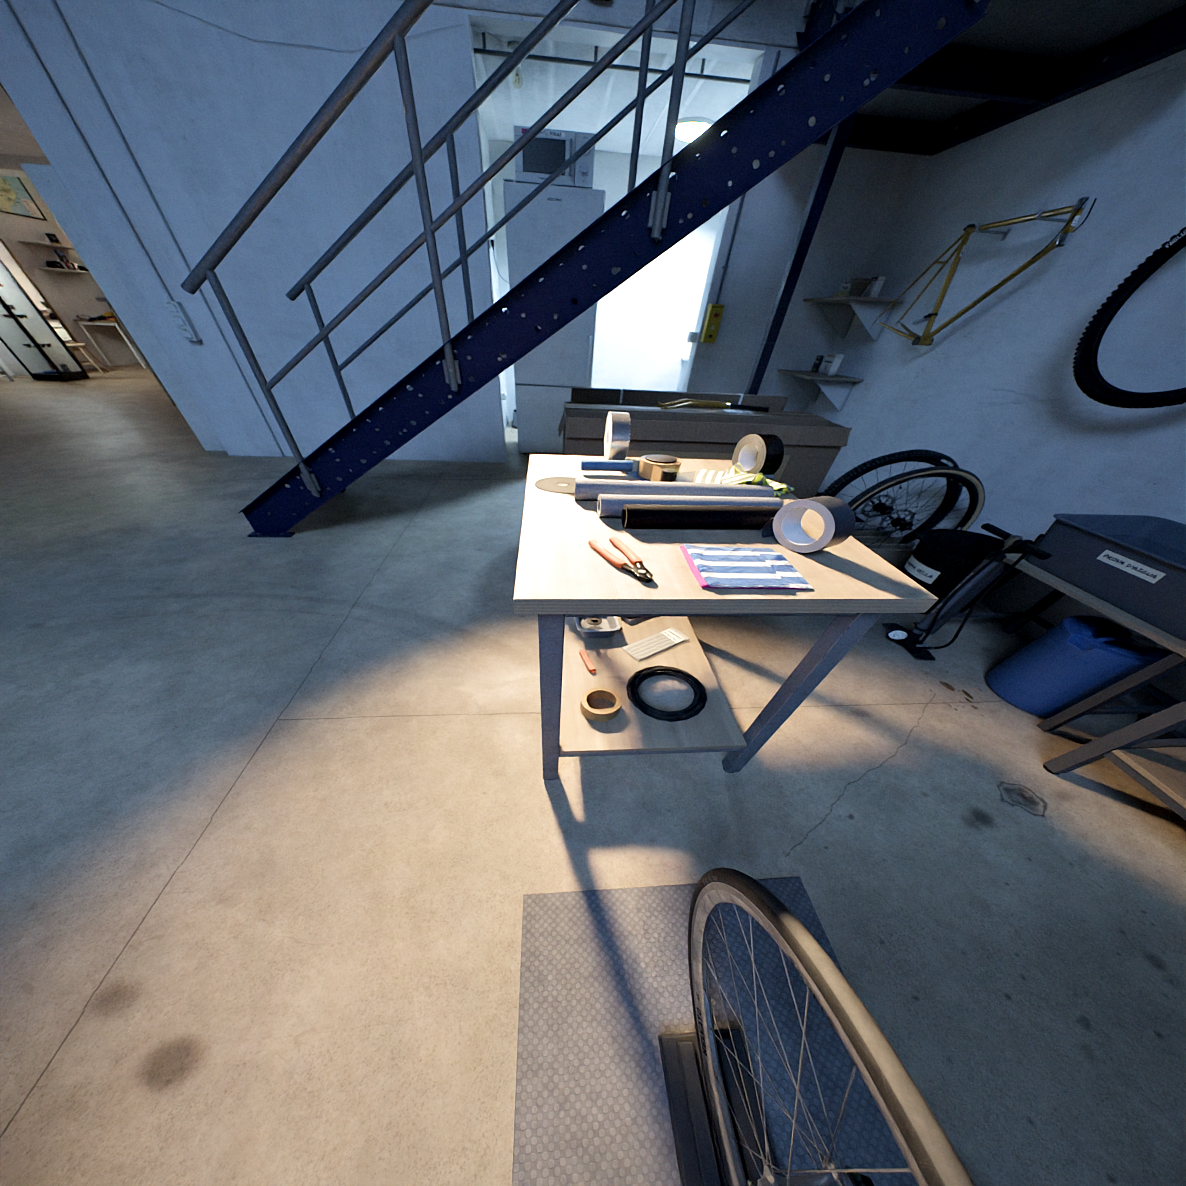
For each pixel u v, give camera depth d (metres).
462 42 2.008
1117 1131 0.684
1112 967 0.866
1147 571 1.156
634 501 0.778
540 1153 0.636
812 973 0.400
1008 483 1.933
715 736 1.072
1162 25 1.406
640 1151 0.642
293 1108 0.663
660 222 1.419
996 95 1.708
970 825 1.106
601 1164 0.630
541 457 1.135
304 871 0.940
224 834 0.997
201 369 2.943
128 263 2.504
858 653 1.684
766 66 2.117
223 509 2.537
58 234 6.457
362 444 1.958
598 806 1.100
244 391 3.065
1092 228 1.632
